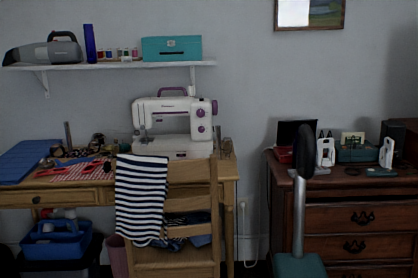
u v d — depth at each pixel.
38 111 2.034
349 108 2.041
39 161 1.715
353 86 2.007
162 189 1.343
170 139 1.801
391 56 1.962
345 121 2.062
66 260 1.916
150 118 1.723
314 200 1.900
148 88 2.002
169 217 1.711
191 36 1.738
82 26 1.908
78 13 1.890
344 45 1.944
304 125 1.024
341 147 1.819
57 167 1.733
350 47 1.947
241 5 1.884
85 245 1.971
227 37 1.929
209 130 1.732
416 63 1.974
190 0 1.876
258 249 2.193
